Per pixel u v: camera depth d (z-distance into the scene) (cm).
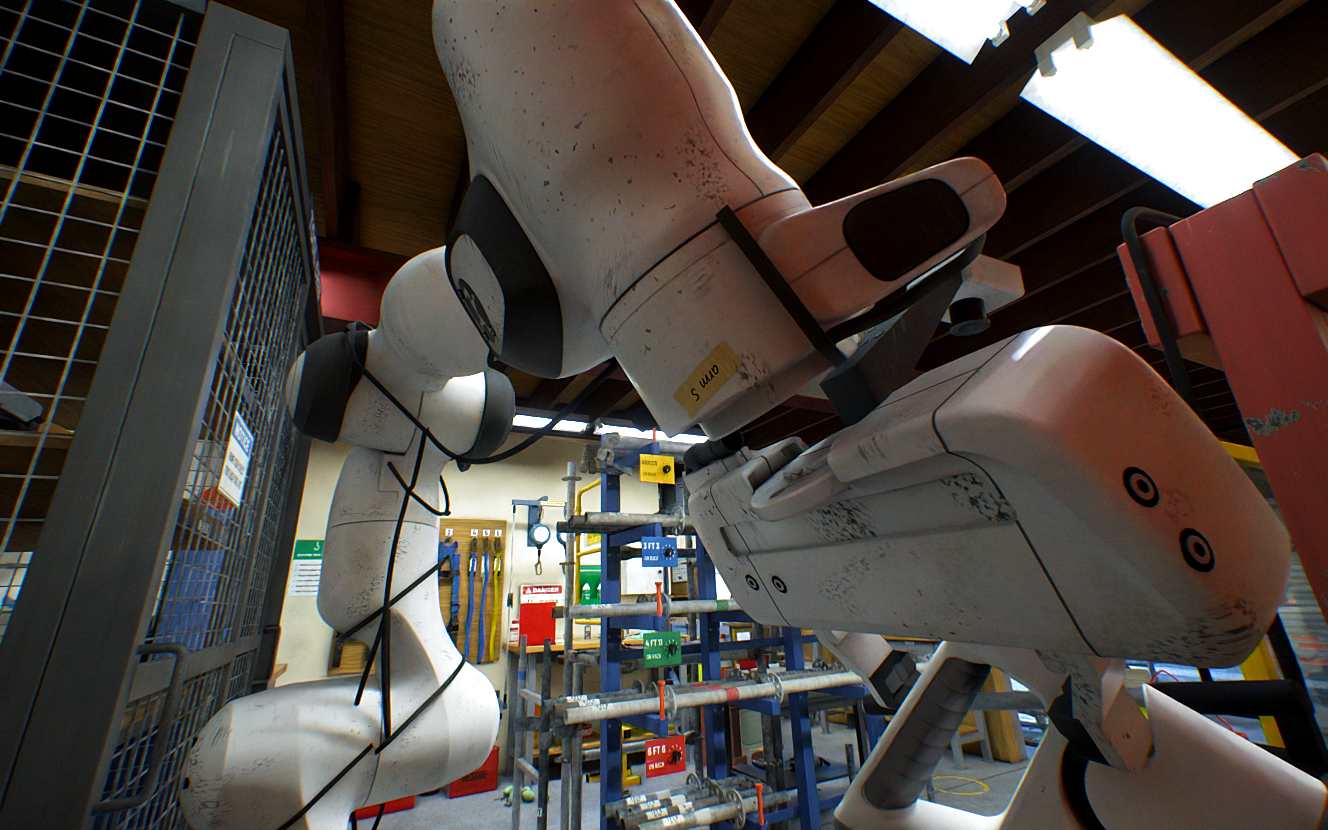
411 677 53.5
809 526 20.6
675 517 232.6
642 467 221.4
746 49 167.1
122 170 124.7
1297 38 163.8
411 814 344.2
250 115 89.8
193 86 87.1
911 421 13.6
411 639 54.3
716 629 266.4
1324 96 186.9
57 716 61.5
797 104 164.6
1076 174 210.4
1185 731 16.7
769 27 161.0
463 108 20.4
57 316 110.7
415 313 42.5
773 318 16.4
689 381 17.2
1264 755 16.1
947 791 345.7
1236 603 11.0
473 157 22.4
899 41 166.8
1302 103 191.0
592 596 488.0
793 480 19.7
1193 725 16.8
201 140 85.3
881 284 16.2
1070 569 13.0
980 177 15.5
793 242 16.3
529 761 376.8
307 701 48.6
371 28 156.9
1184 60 151.1
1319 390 51.5
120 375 72.4
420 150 198.6
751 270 16.4
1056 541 12.9
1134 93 151.7
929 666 21.0
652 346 17.7
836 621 21.7
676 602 232.3
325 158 167.9
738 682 241.7
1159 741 16.9
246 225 89.2
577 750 266.7
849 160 201.2
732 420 18.4
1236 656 11.3
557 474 507.1
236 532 128.3
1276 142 167.1
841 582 20.2
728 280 16.4
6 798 58.4
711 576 274.4
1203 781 16.2
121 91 106.5
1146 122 161.4
